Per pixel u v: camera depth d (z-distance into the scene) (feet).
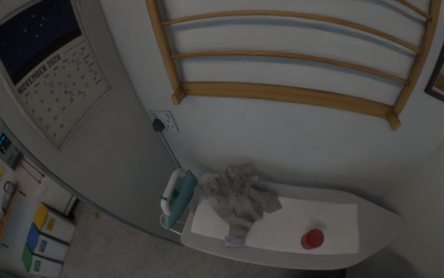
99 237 4.299
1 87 0.345
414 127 1.212
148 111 2.243
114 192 1.773
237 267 3.749
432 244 0.821
